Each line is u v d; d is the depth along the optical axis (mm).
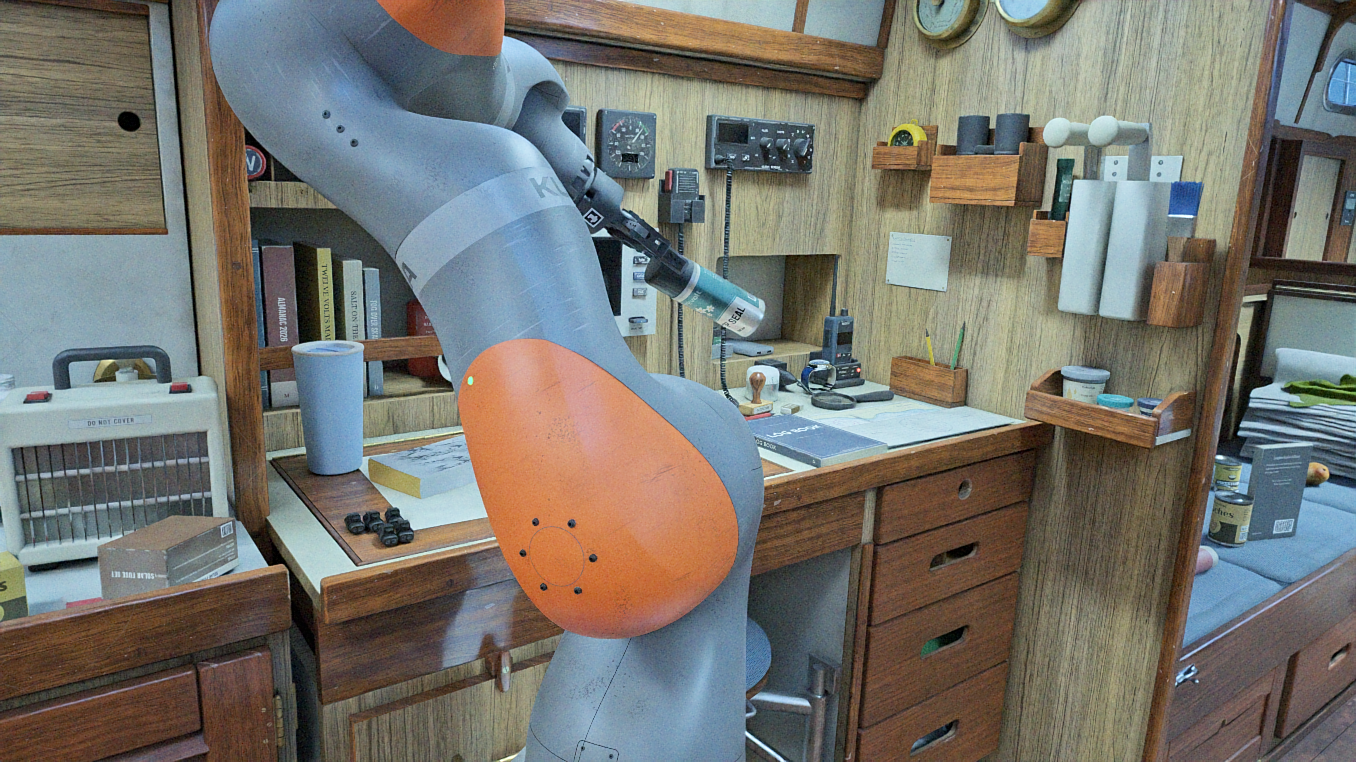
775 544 1217
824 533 1274
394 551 937
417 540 968
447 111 784
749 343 1868
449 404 1407
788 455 1315
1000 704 1641
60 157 1047
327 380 1129
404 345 1329
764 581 1524
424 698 922
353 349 1145
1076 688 1554
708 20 1498
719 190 1643
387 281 1555
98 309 1086
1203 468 1340
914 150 1654
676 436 562
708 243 1652
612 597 527
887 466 1282
